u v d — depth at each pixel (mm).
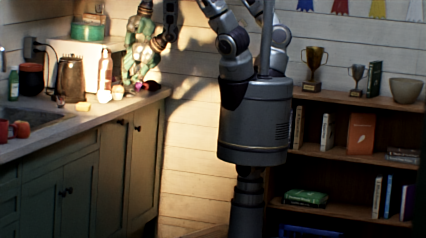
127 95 5805
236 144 5222
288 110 5270
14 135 4463
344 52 5969
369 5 5893
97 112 5299
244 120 5189
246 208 5349
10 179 4465
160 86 6146
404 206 5711
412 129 5887
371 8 5887
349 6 5924
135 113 5810
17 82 5419
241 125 5198
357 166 6003
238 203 5362
